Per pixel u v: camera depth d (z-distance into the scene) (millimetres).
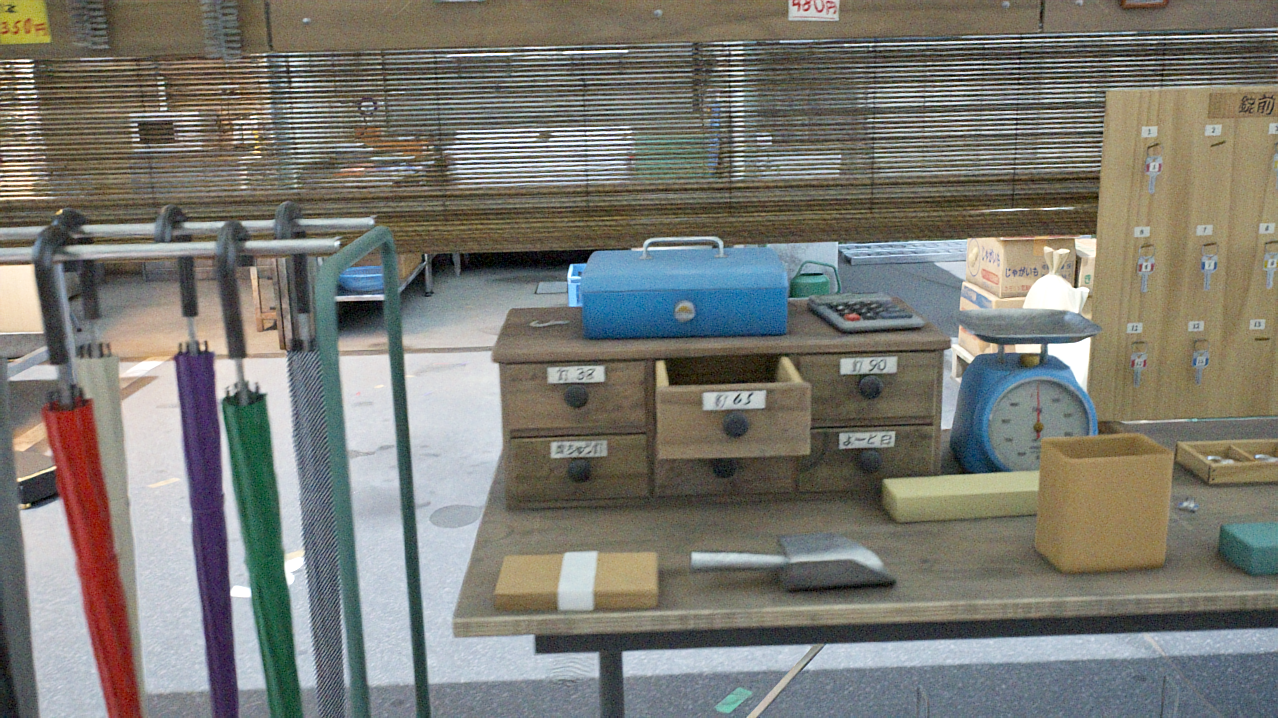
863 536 1403
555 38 1663
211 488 1605
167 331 6191
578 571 1270
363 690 1366
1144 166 1665
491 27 1658
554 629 1220
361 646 1355
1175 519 1430
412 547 1725
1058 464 1283
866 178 1830
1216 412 1754
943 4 1667
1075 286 4415
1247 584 1249
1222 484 1535
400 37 1657
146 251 1328
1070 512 1268
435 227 1830
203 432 1589
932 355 1479
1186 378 1740
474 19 1654
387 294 1636
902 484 1474
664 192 1826
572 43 1666
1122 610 1233
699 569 1256
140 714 1481
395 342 1652
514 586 1238
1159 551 1287
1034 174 1869
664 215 1835
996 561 1323
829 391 1486
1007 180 1856
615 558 1303
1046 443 1310
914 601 1229
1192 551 1336
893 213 1942
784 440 1353
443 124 1791
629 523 1461
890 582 1261
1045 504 1321
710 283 1488
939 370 1488
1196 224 1686
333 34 1654
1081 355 3804
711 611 1222
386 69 1770
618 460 1500
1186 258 1697
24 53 1649
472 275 7688
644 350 1465
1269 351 1734
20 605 1632
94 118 1776
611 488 1509
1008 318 1661
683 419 1344
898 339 1473
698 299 1493
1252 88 1644
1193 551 1336
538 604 1231
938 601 1228
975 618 1230
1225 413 1754
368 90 1777
